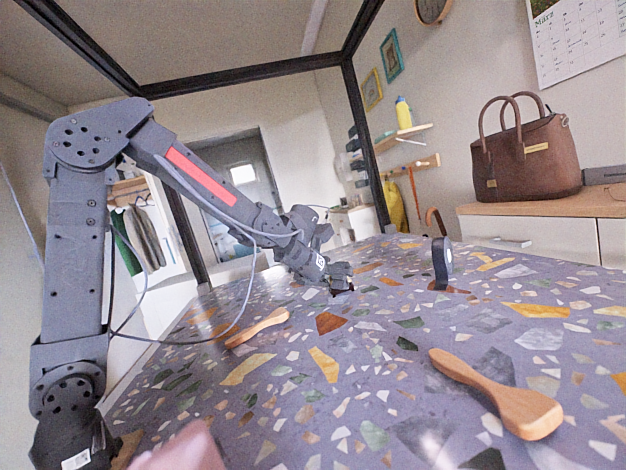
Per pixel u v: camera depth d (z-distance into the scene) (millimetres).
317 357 390
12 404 1277
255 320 589
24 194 1760
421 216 1732
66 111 2462
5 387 1270
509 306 382
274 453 253
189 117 2734
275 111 2916
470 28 1003
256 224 413
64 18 532
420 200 1688
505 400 217
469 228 932
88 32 1736
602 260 562
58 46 1773
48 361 246
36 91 2140
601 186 692
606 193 616
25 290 1528
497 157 808
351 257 894
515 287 427
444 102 1247
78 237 271
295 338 462
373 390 298
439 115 1304
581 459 180
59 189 264
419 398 271
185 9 1787
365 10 766
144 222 2545
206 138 2820
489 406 240
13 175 1716
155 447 300
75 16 1590
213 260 2766
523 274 461
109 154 282
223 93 2783
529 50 830
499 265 523
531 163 711
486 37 953
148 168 346
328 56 998
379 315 461
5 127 1754
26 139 1905
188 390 394
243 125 2853
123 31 1817
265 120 2902
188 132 2745
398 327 409
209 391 378
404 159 1726
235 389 367
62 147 256
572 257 622
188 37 2062
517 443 203
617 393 217
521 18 823
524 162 728
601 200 574
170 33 1965
